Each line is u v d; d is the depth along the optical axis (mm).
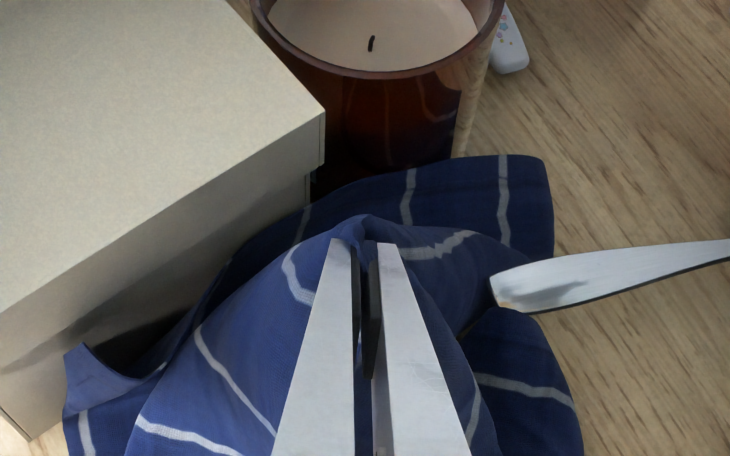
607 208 324
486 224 312
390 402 138
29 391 275
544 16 350
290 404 135
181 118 240
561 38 346
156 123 239
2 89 244
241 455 266
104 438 302
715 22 347
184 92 242
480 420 233
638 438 299
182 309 293
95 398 269
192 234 251
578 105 337
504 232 313
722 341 308
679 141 331
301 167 257
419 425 133
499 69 333
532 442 272
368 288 175
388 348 152
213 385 248
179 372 258
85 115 241
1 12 252
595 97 338
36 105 242
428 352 151
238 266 286
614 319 311
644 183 327
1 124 241
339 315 160
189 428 266
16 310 228
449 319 252
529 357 274
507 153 332
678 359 307
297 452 126
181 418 265
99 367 245
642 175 328
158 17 250
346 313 161
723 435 298
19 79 245
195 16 249
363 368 171
